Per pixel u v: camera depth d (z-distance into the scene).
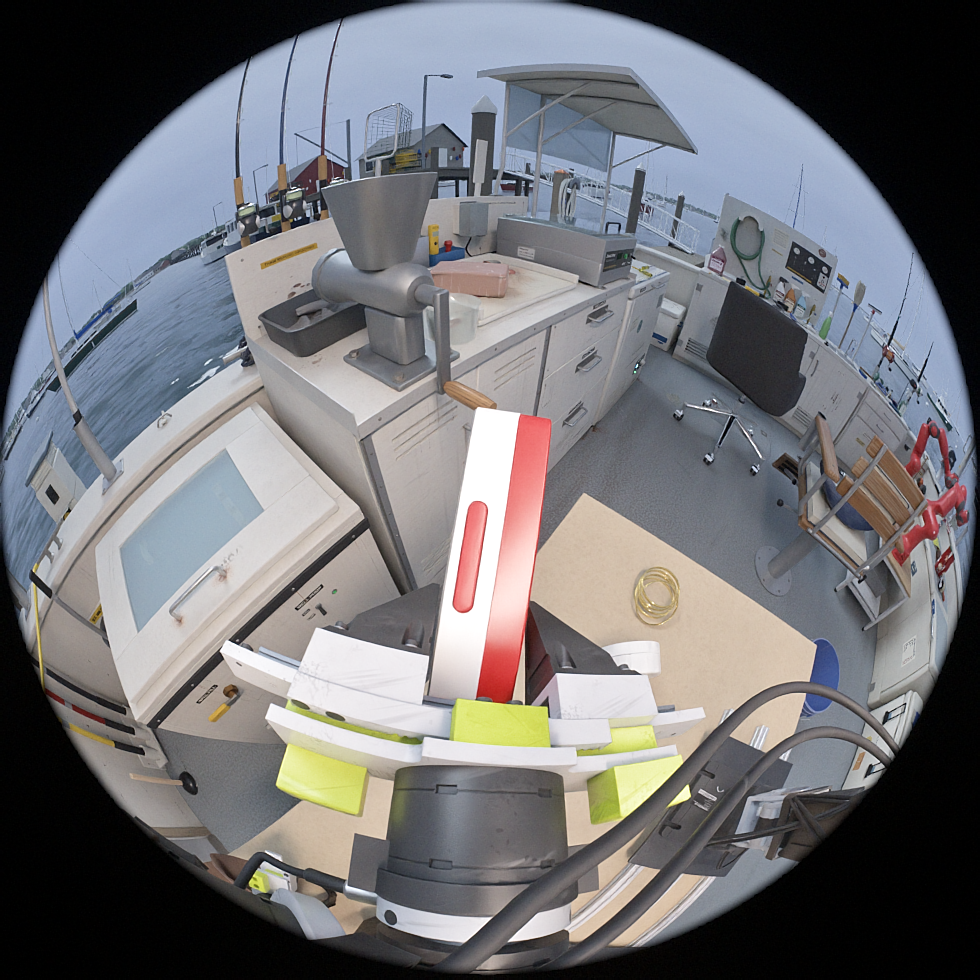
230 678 0.491
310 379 0.576
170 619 0.402
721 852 0.158
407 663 0.105
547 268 0.955
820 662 0.736
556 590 0.486
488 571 0.151
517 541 0.154
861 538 0.786
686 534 1.454
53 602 0.286
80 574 0.425
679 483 1.655
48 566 0.301
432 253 0.947
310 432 0.719
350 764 0.083
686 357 2.467
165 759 0.533
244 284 0.589
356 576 0.725
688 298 2.528
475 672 0.140
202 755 0.663
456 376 0.625
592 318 0.992
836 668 0.638
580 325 0.978
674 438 1.882
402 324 0.516
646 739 0.098
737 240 1.772
